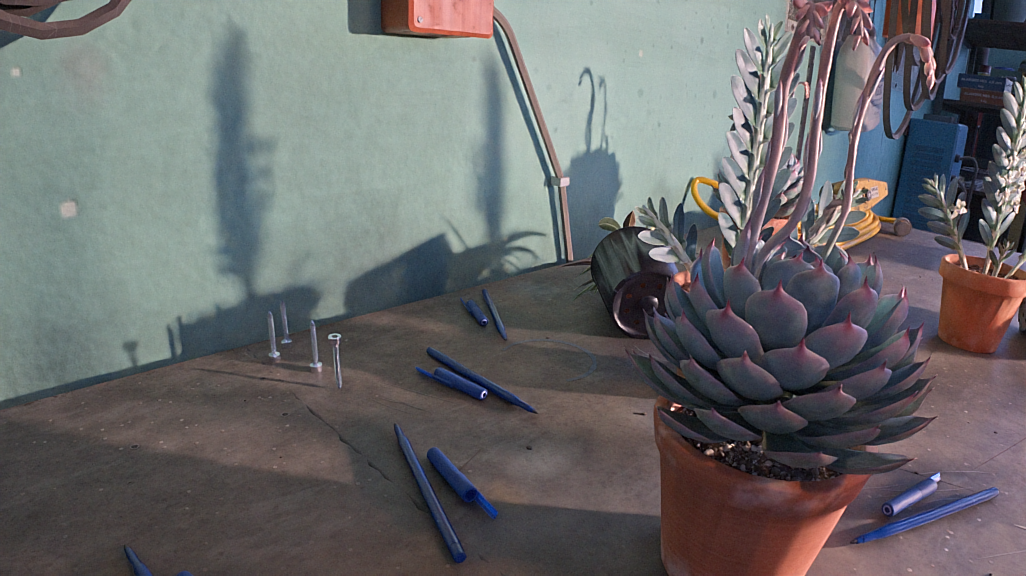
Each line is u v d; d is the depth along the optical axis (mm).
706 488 235
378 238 629
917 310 683
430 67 612
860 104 222
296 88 520
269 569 277
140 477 335
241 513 315
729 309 213
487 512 327
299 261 572
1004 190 533
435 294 706
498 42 665
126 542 282
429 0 526
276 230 546
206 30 450
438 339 555
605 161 859
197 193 485
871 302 204
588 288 655
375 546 299
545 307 646
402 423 415
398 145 613
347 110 562
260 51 487
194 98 461
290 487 340
